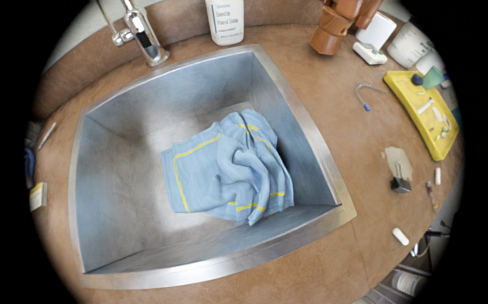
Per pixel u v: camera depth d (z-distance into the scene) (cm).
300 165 21.6
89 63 19.0
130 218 26.3
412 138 18.1
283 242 13.5
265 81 23.5
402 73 23.2
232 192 28.4
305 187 22.1
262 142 28.6
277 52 23.6
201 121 36.5
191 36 25.9
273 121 26.8
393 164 16.3
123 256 19.7
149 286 11.4
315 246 13.4
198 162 32.3
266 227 19.1
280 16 26.5
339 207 14.6
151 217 28.6
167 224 28.2
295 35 26.6
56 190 14.6
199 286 12.0
